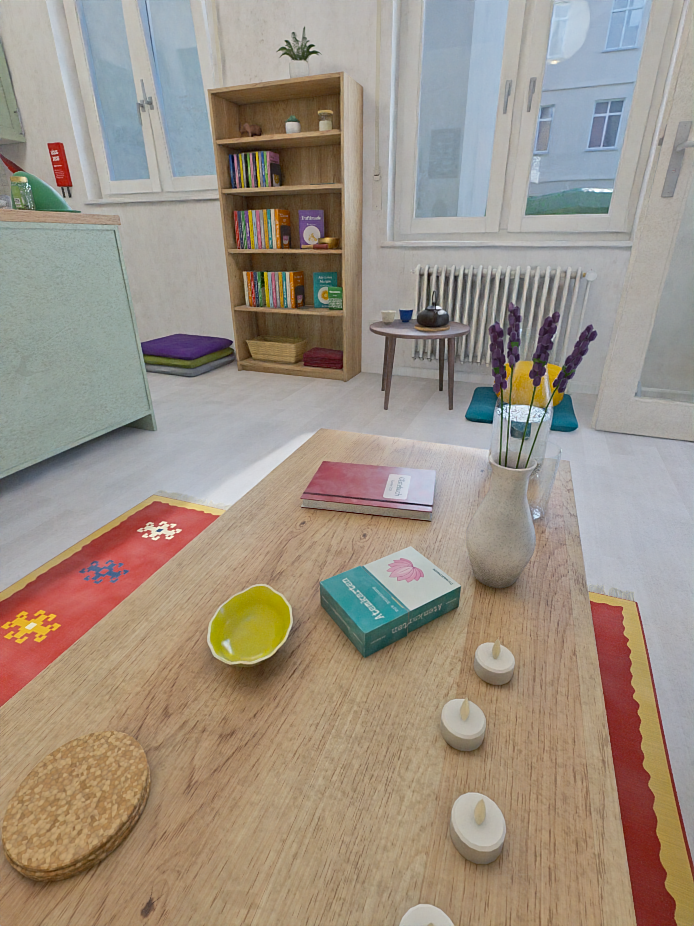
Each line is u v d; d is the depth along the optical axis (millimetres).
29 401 1623
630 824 709
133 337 1999
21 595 1172
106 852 320
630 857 671
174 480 1743
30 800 340
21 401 1597
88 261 1749
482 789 360
